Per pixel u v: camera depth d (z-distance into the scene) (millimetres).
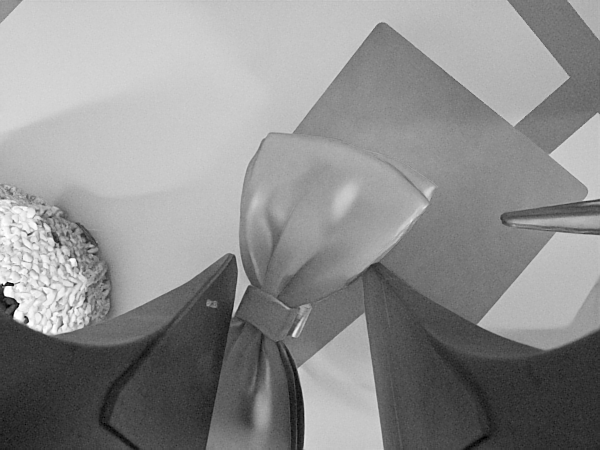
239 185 372
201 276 118
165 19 362
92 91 370
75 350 51
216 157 371
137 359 70
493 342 77
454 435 69
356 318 377
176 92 367
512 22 349
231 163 370
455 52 354
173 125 370
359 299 376
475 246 351
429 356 81
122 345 64
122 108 371
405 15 353
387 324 114
